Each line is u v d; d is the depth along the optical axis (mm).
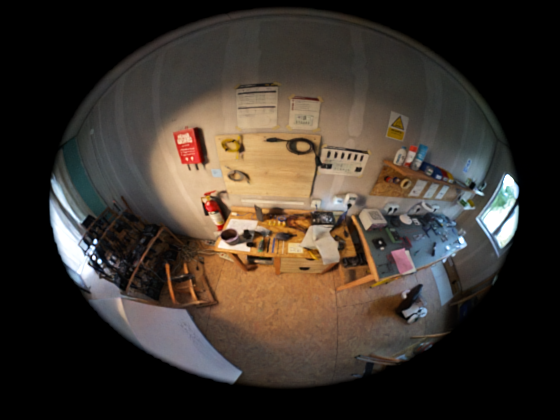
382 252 719
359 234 962
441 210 1010
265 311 874
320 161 689
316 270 1070
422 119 436
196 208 1119
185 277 837
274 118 583
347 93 447
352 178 822
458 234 678
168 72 265
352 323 680
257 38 190
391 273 568
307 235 859
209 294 932
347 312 816
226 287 1072
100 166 693
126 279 441
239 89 457
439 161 609
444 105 271
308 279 1215
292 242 824
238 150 692
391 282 1036
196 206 1098
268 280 1198
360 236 894
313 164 755
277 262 922
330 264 936
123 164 735
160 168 801
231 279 1166
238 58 304
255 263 1218
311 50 265
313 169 779
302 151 700
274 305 942
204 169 817
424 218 974
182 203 1083
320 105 518
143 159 726
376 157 695
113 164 714
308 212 1035
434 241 711
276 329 690
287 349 459
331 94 465
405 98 375
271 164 768
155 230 1039
